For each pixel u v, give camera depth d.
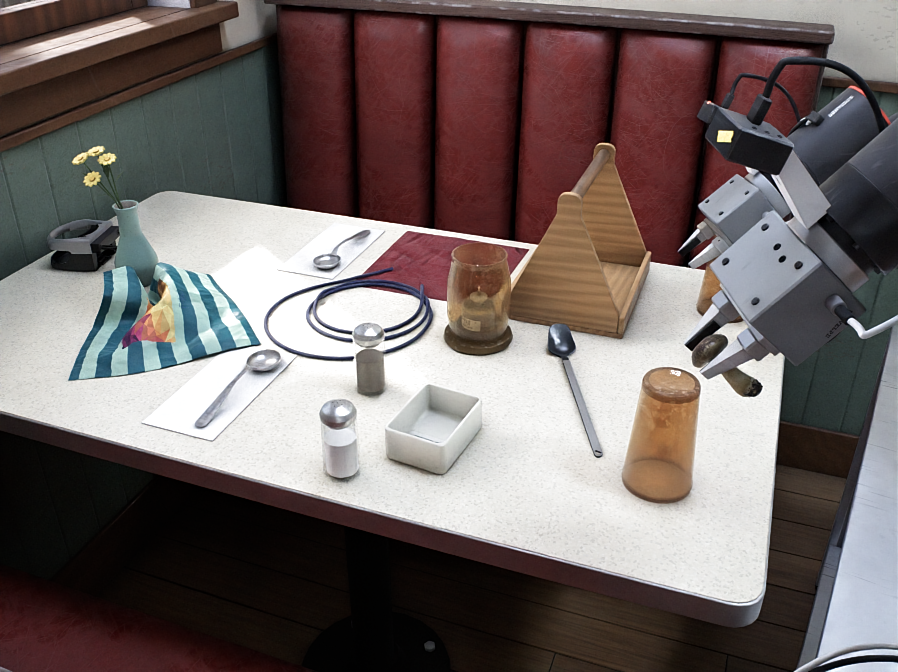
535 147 1.844
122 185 1.652
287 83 1.992
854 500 1.092
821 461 2.100
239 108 1.971
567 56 1.743
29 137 1.405
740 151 0.559
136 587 1.801
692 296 1.311
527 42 1.787
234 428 1.024
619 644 1.675
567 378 1.117
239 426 1.028
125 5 1.713
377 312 1.268
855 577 0.978
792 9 1.667
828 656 0.635
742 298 0.628
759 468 0.959
